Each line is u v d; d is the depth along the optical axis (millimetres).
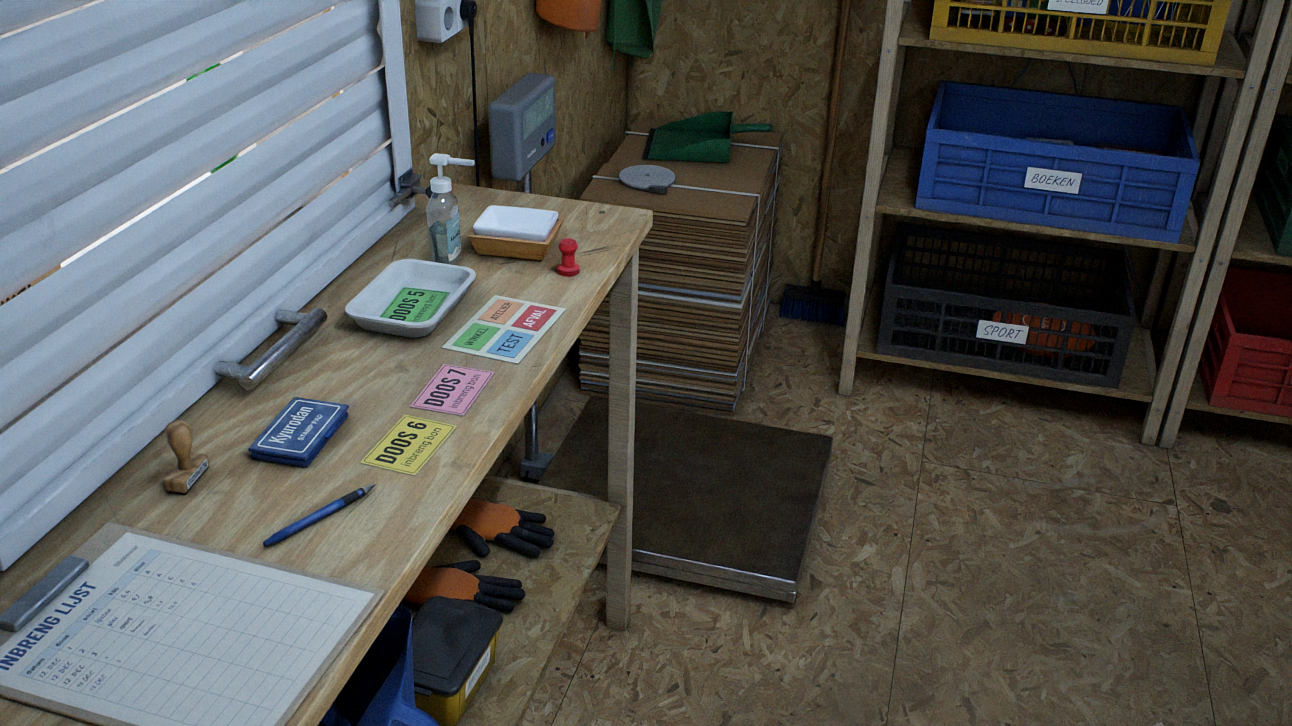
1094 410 3141
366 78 1782
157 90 1347
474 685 1792
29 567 1177
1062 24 2668
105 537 1212
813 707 2229
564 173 2970
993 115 3104
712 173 3028
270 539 1209
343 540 1223
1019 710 2235
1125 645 2390
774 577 2422
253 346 1533
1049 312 2915
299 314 1568
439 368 1520
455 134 2281
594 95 3111
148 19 1306
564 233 1881
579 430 2861
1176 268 3178
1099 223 2771
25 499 1200
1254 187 3012
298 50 1592
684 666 2311
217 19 1433
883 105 2768
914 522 2715
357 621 1117
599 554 2115
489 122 2279
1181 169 2659
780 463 2764
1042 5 2670
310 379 1490
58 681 1043
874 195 2880
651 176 2960
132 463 1329
